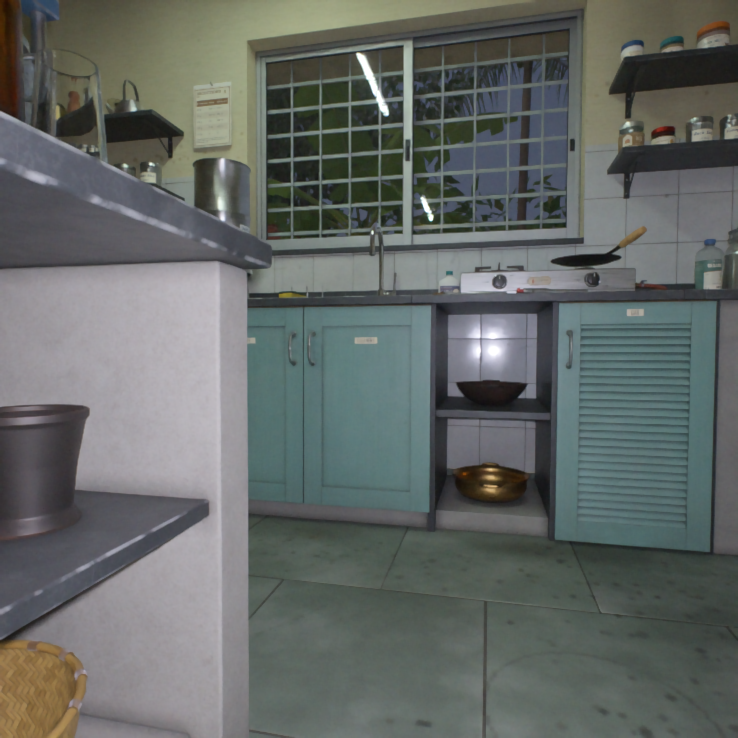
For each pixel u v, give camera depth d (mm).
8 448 561
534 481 2303
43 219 494
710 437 1638
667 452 1673
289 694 981
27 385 788
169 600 747
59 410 674
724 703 962
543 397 2007
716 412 1649
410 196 2531
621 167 2142
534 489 2171
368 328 1877
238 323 772
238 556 780
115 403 756
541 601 1348
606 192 2235
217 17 2605
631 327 1681
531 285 1927
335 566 1562
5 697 728
